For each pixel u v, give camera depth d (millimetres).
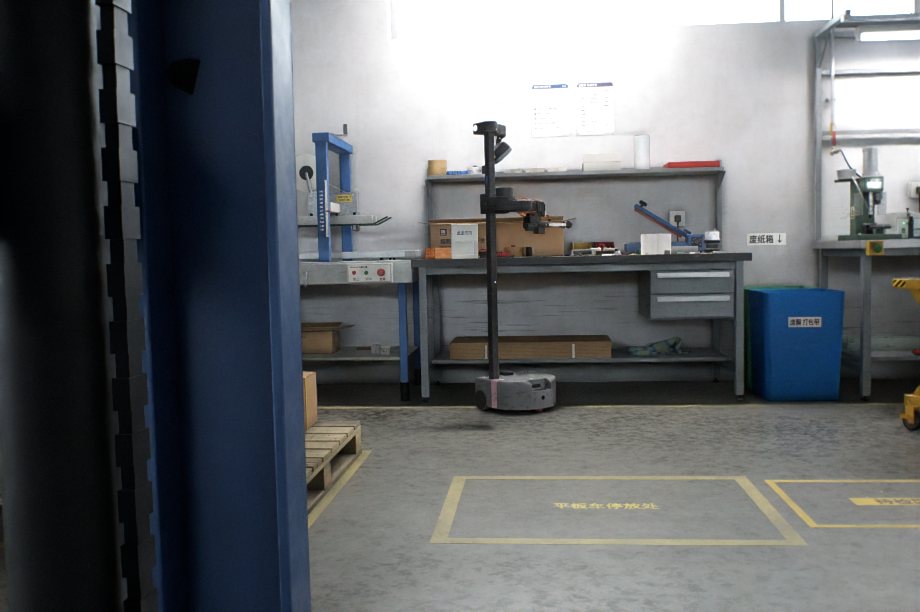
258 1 601
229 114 608
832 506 2571
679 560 2161
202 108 610
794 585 1982
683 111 4959
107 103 404
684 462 3143
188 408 626
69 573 407
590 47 4985
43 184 394
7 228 395
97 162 415
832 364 4276
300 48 5142
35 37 390
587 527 2436
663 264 4393
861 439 3437
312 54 5137
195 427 626
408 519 2547
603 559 2182
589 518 2517
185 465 629
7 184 393
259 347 617
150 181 587
